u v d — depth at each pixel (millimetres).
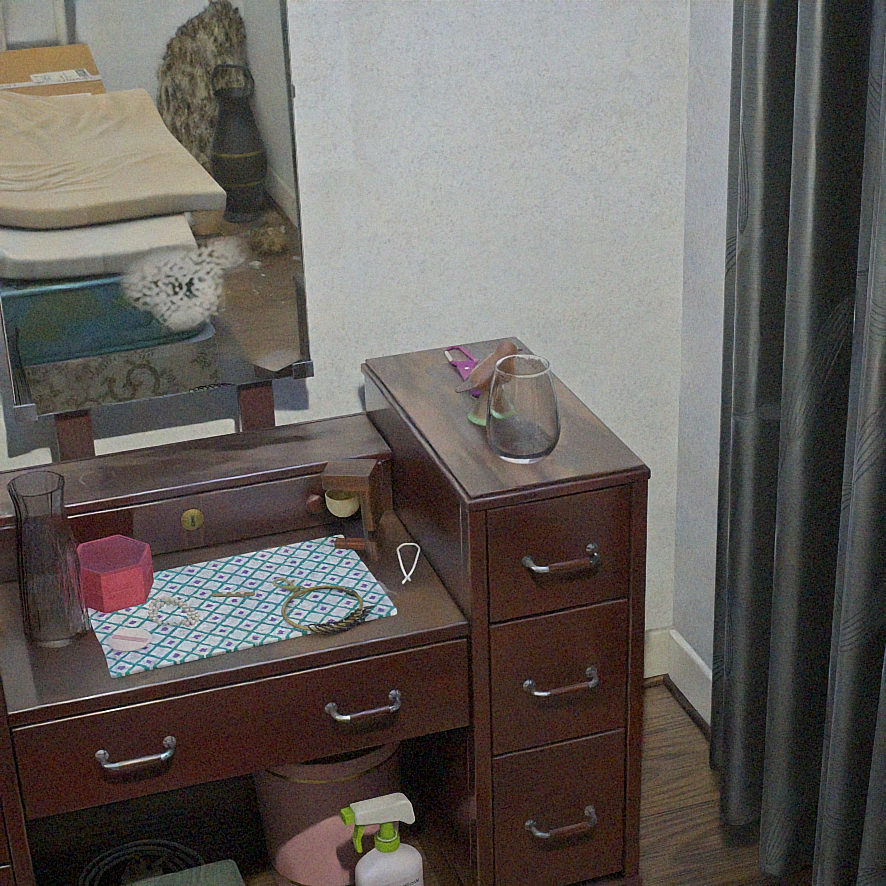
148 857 2556
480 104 2438
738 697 2336
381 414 2377
